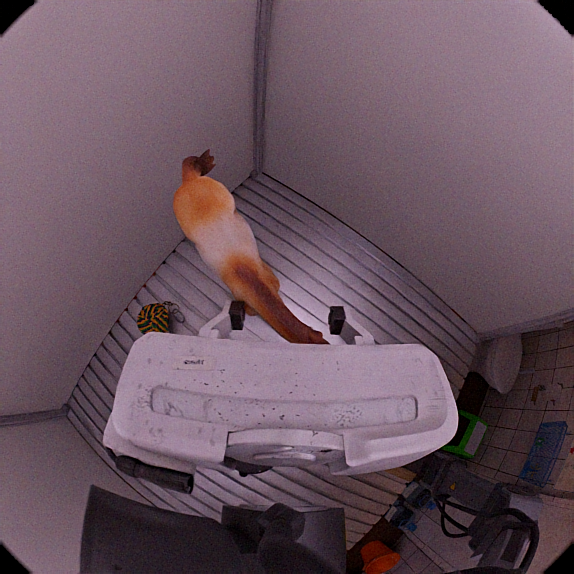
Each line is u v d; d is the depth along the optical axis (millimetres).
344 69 260
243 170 580
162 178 360
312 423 99
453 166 291
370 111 308
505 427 959
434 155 301
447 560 388
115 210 307
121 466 74
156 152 306
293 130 443
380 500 406
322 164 486
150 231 423
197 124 335
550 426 575
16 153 97
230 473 407
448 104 211
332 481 421
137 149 268
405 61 193
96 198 257
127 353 466
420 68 190
